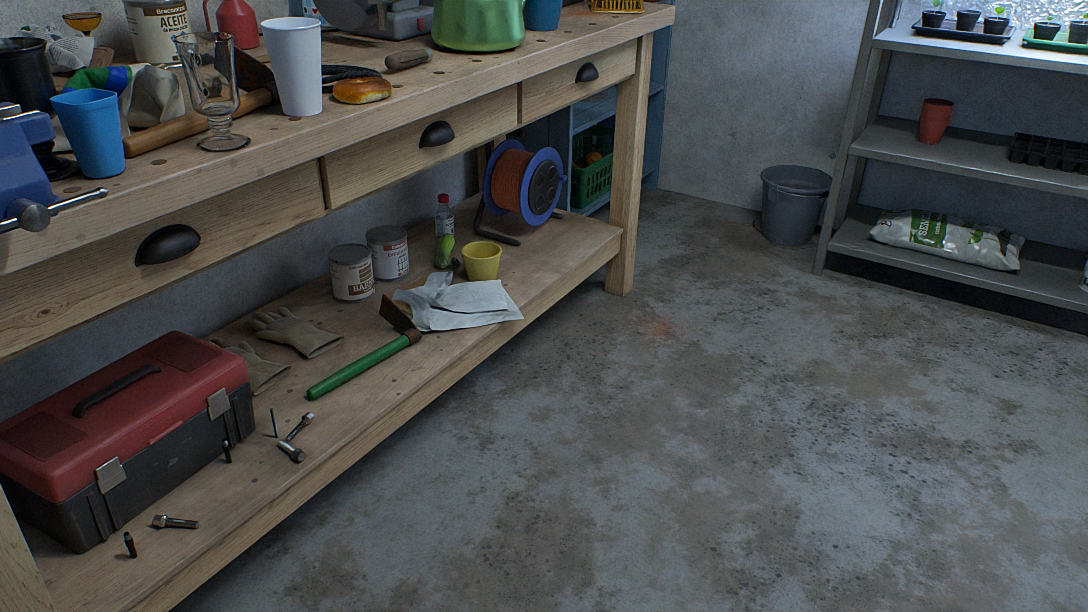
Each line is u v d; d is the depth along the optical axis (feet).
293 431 5.170
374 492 5.891
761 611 5.022
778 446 6.418
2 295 3.078
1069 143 7.996
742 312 8.272
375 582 5.173
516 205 7.680
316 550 5.399
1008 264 8.137
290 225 4.239
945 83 8.777
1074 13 7.838
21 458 4.106
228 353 4.968
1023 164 7.807
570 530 5.593
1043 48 7.322
